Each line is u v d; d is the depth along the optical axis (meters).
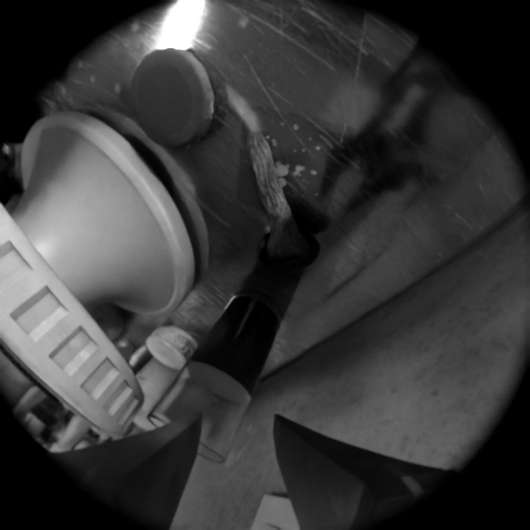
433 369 0.146
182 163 0.193
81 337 0.118
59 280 0.108
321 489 0.065
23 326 0.094
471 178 0.124
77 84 0.181
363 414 0.176
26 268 0.097
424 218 0.148
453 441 0.105
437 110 0.113
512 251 0.137
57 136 0.188
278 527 0.155
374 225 0.164
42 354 0.099
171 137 0.162
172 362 0.358
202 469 0.397
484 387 0.108
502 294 0.129
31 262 0.098
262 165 0.152
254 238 0.210
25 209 0.187
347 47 0.112
